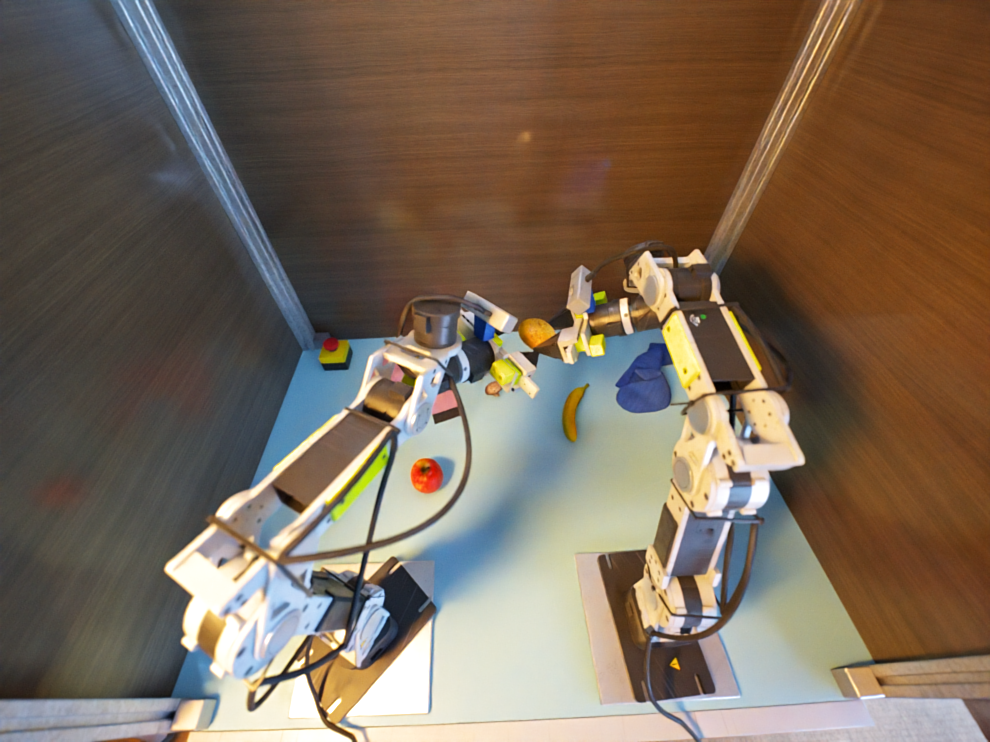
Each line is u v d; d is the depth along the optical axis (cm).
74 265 47.9
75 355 47.6
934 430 50.2
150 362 58.8
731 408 46.0
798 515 73.6
